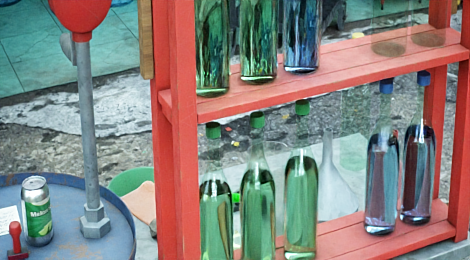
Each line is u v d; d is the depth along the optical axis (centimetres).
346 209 232.2
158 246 204.5
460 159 216.0
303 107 199.1
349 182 247.9
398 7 606.1
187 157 181.6
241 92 187.6
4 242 204.7
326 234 220.1
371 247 215.4
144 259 218.9
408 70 199.6
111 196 218.4
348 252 214.2
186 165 182.1
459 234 223.0
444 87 223.2
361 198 241.1
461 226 222.4
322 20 516.0
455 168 218.5
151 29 184.3
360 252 213.8
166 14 184.2
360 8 604.2
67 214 214.4
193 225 187.3
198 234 188.6
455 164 218.2
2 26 585.0
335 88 192.4
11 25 586.1
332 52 204.4
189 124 179.5
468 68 207.6
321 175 232.8
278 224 231.2
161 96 186.6
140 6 182.3
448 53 204.2
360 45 208.0
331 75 194.3
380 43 208.7
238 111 183.6
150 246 223.4
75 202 218.8
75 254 200.9
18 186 225.1
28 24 586.8
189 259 189.5
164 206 198.2
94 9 188.4
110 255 200.6
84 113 197.3
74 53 199.8
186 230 186.9
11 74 521.8
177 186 185.0
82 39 190.9
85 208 205.8
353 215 226.9
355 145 265.1
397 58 201.7
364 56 202.5
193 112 179.0
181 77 175.4
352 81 193.8
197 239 188.8
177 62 174.0
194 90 177.6
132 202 239.5
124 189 360.3
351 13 596.5
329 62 199.8
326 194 231.5
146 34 184.1
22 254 198.9
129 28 577.5
